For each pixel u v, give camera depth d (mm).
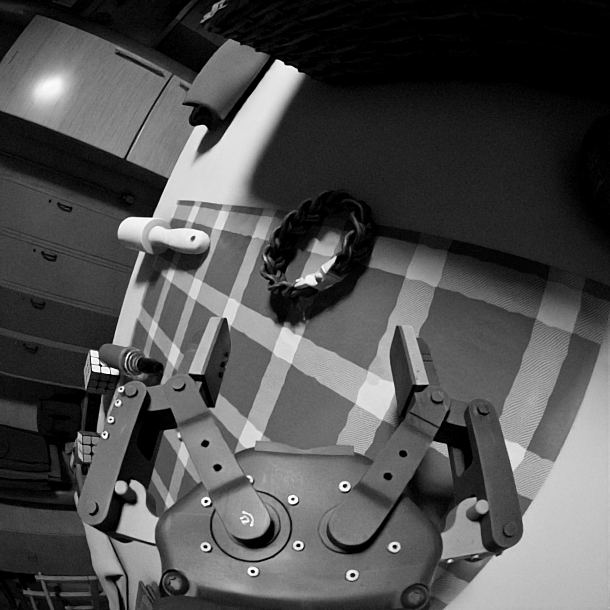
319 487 82
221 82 380
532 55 109
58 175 1639
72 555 1830
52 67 915
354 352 201
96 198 1905
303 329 233
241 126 391
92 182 1842
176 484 305
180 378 112
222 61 380
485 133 166
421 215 190
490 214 159
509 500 71
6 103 817
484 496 75
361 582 58
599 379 102
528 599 80
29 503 1811
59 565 1707
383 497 73
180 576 58
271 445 94
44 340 1543
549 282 129
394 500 73
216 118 468
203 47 1602
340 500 79
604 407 96
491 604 93
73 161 1683
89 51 1016
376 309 197
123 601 382
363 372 193
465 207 171
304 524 73
